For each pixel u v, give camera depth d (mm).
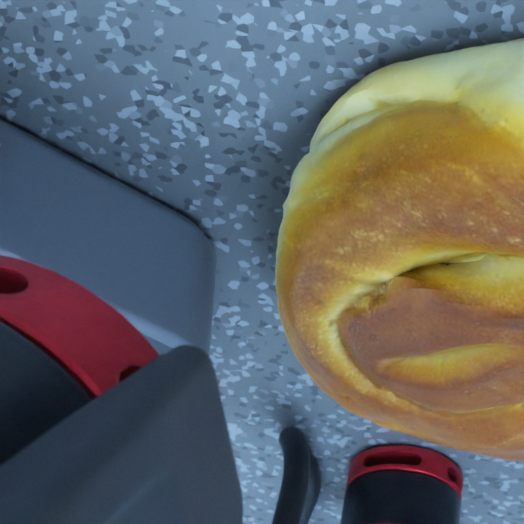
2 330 80
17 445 73
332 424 362
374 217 235
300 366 342
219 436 81
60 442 66
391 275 241
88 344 83
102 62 267
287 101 267
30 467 63
